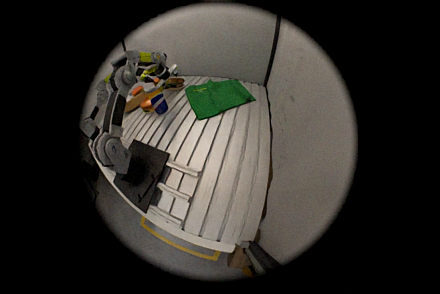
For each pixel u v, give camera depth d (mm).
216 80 584
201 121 385
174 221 190
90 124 232
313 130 126
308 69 123
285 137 232
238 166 293
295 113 192
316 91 107
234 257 422
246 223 203
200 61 539
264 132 358
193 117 398
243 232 188
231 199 252
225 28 311
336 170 57
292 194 137
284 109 272
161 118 403
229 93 483
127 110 429
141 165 235
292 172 171
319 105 105
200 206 231
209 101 441
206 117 390
